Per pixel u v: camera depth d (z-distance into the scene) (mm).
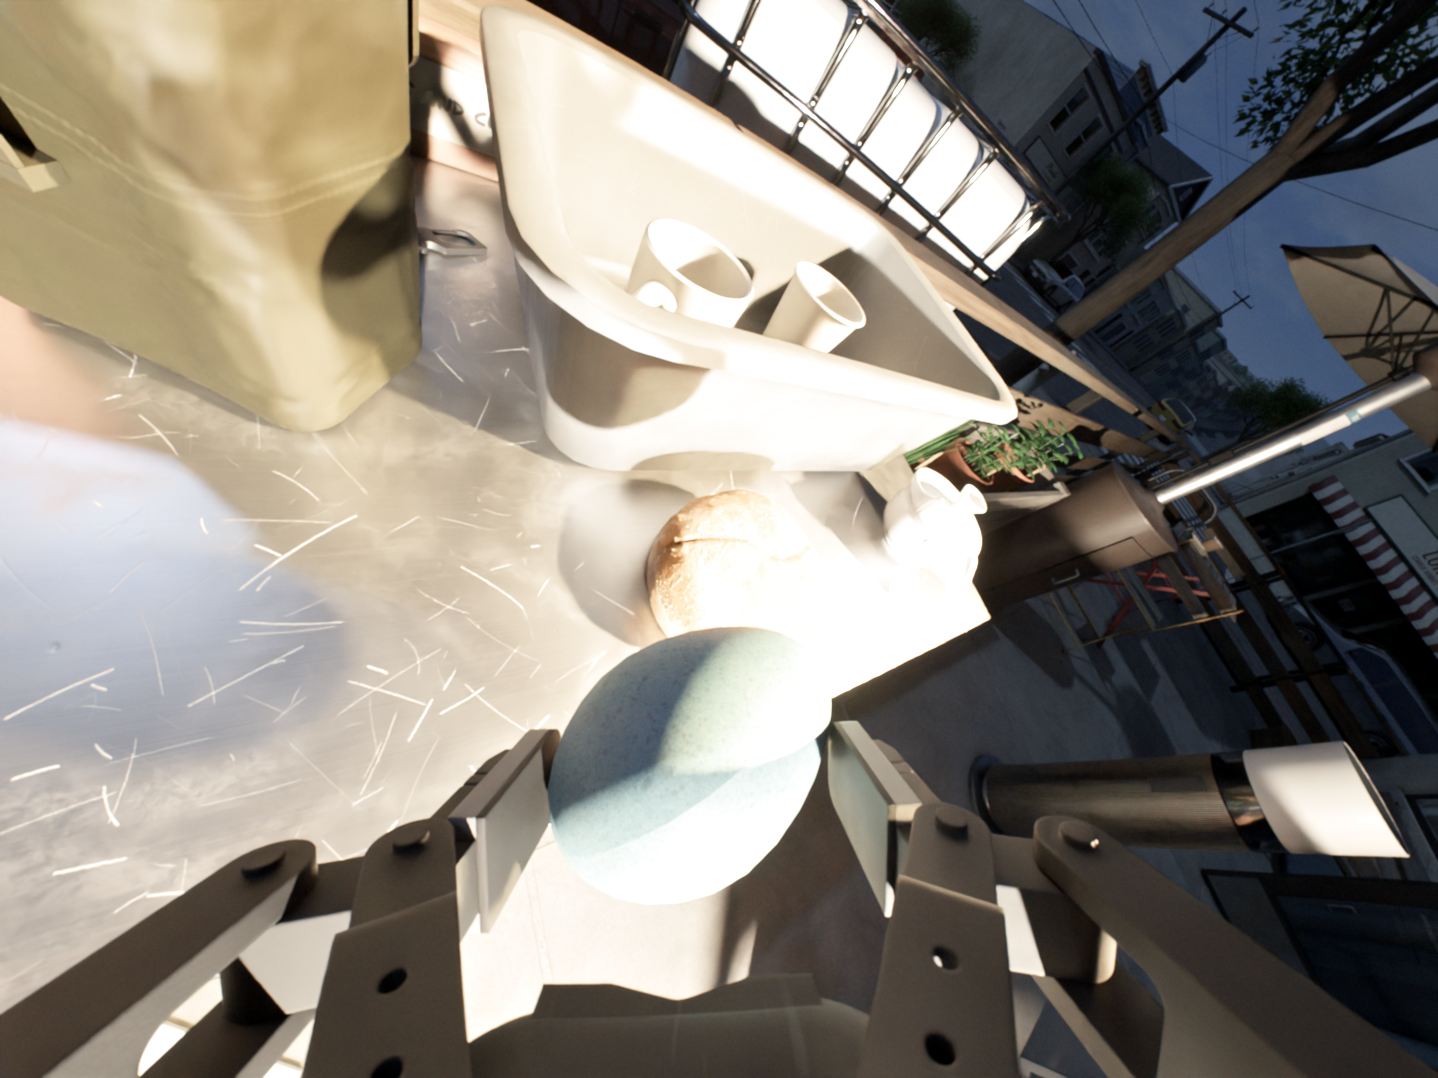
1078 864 54
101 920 94
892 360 420
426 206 291
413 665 165
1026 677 1965
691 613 200
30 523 121
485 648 182
